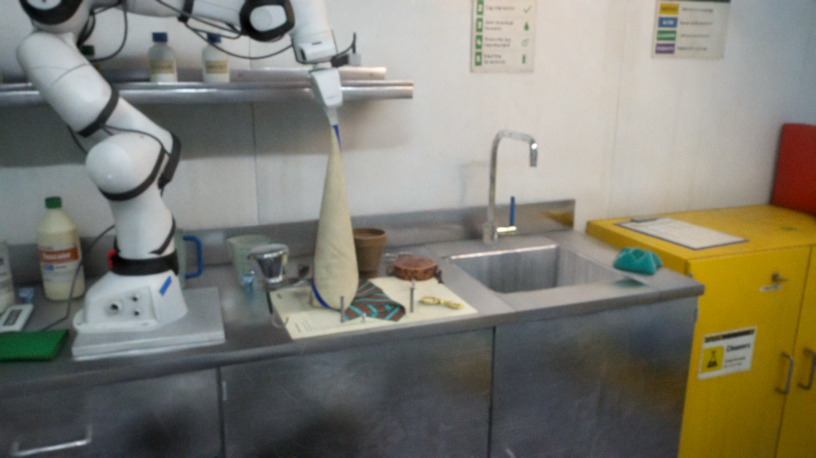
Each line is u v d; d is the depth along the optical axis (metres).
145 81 1.689
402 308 1.526
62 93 1.292
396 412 1.504
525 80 2.067
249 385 1.364
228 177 1.825
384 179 1.986
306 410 1.423
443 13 1.922
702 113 2.340
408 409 1.513
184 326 1.393
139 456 1.319
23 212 1.671
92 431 1.275
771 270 1.967
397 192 2.011
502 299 1.607
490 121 2.060
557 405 1.665
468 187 2.090
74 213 1.712
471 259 1.958
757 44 2.349
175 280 1.429
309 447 1.448
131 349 1.323
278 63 1.797
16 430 1.225
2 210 1.653
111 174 1.247
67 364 1.261
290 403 1.406
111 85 1.357
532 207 2.165
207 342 1.360
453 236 2.090
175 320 1.420
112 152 1.244
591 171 2.237
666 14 2.182
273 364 1.371
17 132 1.623
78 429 1.264
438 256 1.935
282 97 1.606
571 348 1.635
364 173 1.959
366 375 1.453
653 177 2.334
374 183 1.978
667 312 1.717
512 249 2.014
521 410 1.629
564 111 2.143
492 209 2.035
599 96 2.175
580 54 2.112
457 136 2.034
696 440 2.036
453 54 1.964
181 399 1.321
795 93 2.468
